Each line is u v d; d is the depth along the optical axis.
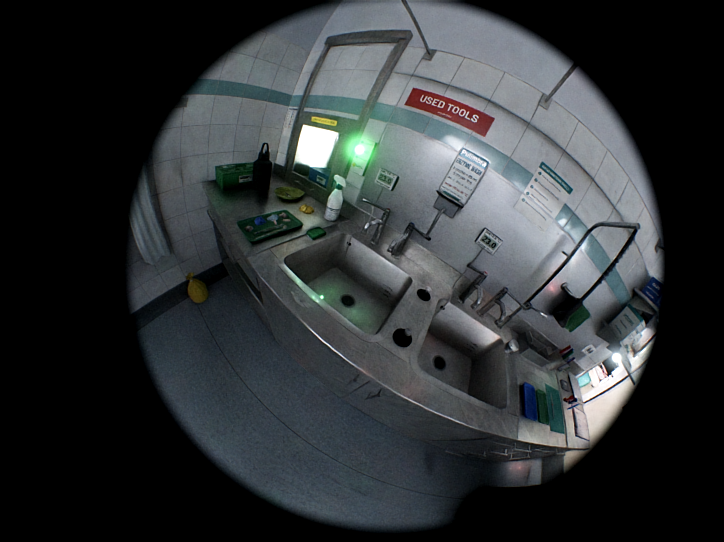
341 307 0.786
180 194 0.471
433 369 0.710
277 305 0.541
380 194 0.817
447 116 0.541
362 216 0.920
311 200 0.975
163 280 0.508
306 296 0.470
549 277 0.567
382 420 0.724
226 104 0.408
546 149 0.420
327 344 0.390
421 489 0.470
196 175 0.523
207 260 0.899
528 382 0.516
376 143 0.714
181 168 0.395
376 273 0.867
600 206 0.370
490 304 0.730
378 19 0.306
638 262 0.286
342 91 0.636
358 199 0.905
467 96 0.461
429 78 0.473
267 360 0.852
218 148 0.566
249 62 0.298
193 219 0.647
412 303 0.651
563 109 0.286
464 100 0.476
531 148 0.452
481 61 0.335
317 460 0.498
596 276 0.475
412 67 0.464
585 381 0.887
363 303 0.866
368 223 0.671
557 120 0.330
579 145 0.325
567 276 0.568
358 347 0.421
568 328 0.567
